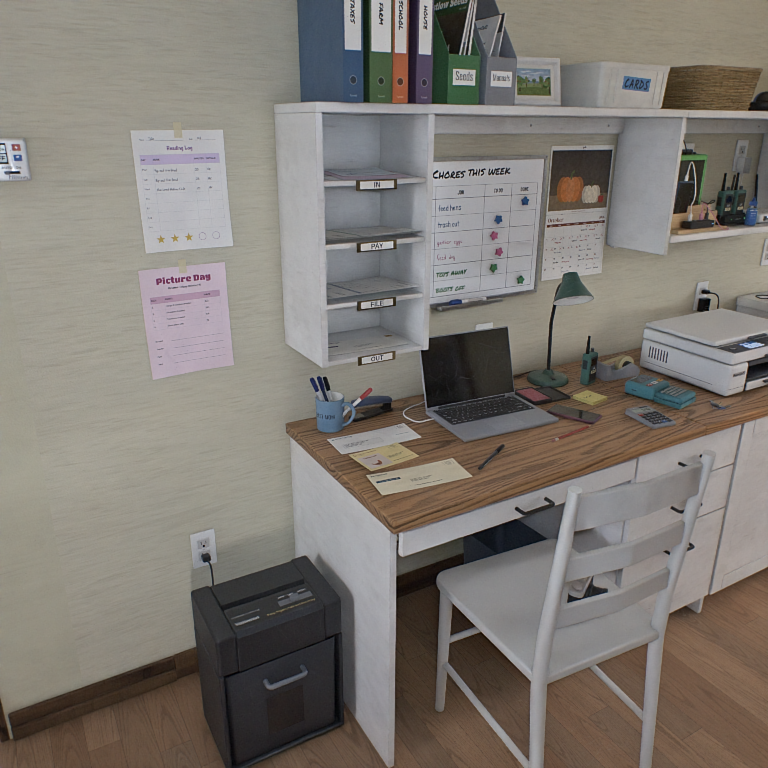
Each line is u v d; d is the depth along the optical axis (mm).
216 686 1695
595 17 2124
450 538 1624
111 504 1819
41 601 1804
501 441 1889
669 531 1487
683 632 2283
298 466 2001
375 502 1580
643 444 1874
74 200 1559
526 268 2281
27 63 1438
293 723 1827
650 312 2673
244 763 1782
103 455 1769
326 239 1653
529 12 2002
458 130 1975
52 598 1816
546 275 2335
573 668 1528
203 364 1827
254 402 1938
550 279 2349
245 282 1819
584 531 2135
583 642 1595
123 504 1836
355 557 1747
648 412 2042
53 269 1580
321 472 1851
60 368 1653
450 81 1663
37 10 1420
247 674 1696
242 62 1650
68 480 1743
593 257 2421
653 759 1823
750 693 2037
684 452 2002
